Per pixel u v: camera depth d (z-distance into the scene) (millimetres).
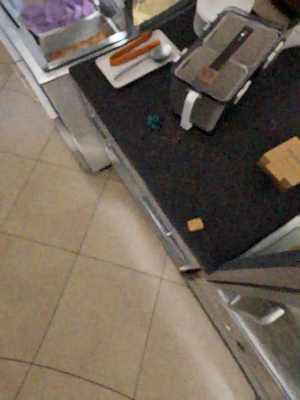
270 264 328
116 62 847
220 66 639
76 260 1474
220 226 636
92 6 1076
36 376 1274
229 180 687
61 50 1056
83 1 1084
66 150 1781
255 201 662
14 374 1284
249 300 730
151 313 1357
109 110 791
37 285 1423
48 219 1577
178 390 1237
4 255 1493
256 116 773
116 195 1637
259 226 635
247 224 637
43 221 1572
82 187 1663
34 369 1283
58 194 1645
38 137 1827
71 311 1368
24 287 1421
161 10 1097
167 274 1435
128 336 1317
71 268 1456
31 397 1253
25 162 1745
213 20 701
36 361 1293
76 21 1025
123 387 1243
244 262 453
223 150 726
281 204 658
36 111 1922
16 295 1406
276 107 785
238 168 702
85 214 1587
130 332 1324
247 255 780
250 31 685
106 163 1594
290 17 2236
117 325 1338
